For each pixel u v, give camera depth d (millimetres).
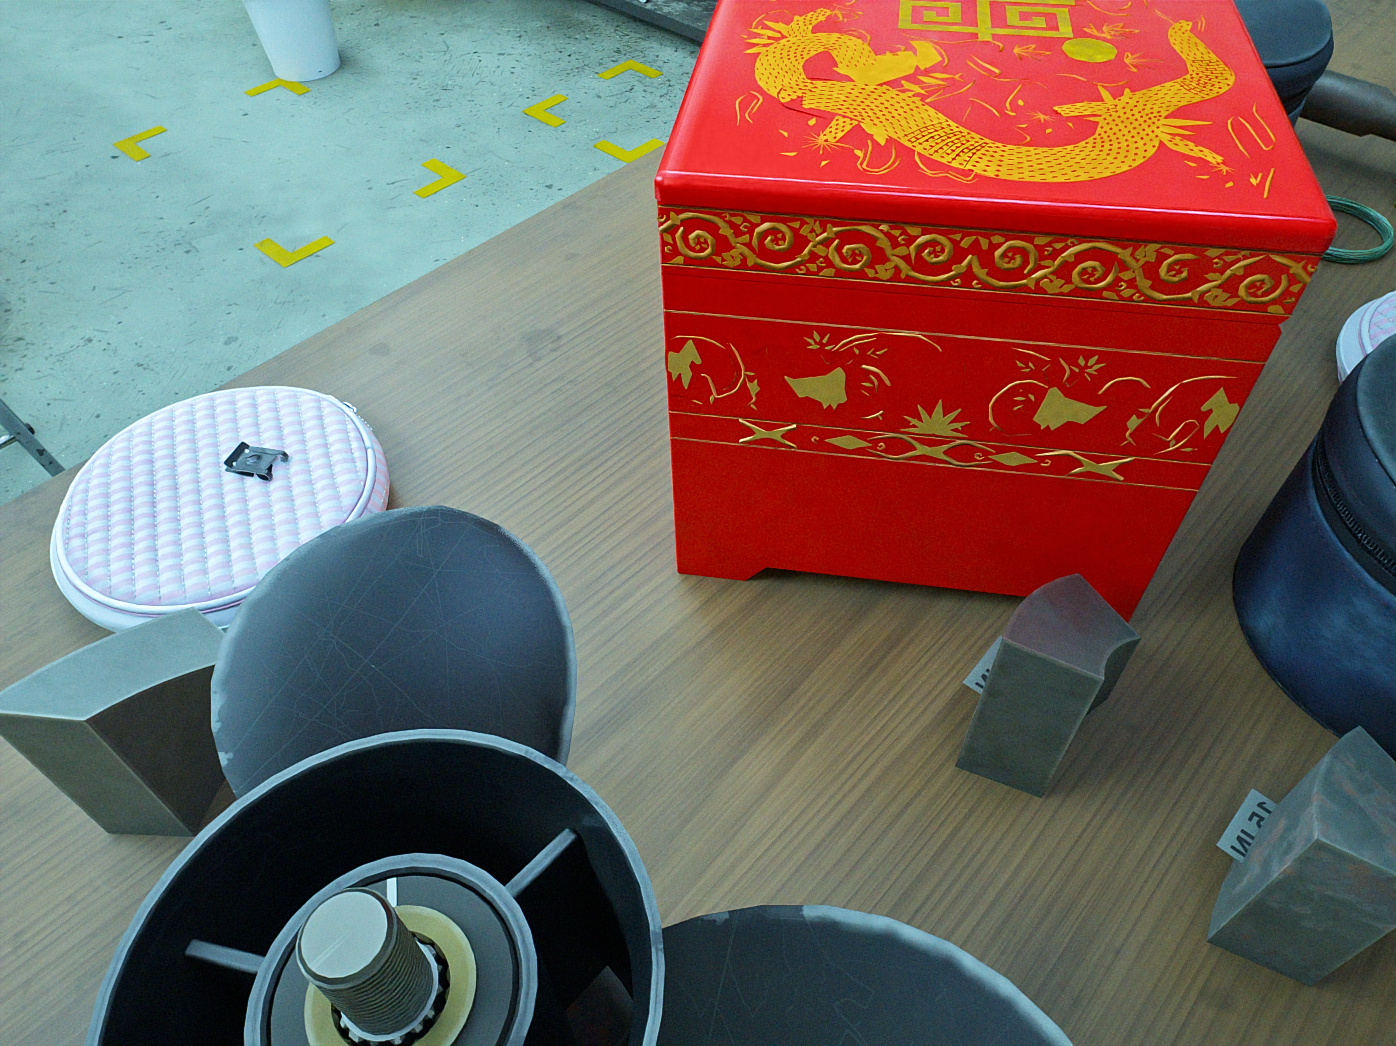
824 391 367
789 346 354
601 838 240
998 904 362
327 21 2689
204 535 441
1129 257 308
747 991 240
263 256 2196
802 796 390
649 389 548
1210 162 313
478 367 562
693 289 342
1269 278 306
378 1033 209
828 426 380
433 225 2270
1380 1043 331
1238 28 376
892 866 372
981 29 377
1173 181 306
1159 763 398
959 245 314
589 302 600
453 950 223
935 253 317
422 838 279
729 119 334
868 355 352
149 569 428
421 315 593
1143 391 345
